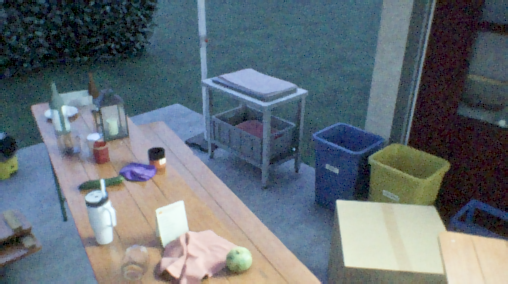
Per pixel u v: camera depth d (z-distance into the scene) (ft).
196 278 4.518
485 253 5.058
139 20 21.148
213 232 5.325
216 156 12.438
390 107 9.491
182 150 9.457
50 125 8.233
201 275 4.528
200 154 12.540
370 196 8.989
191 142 12.961
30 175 11.391
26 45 18.131
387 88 9.399
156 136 10.084
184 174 8.531
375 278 6.060
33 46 19.418
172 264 4.668
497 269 4.820
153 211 5.754
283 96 10.252
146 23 21.525
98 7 20.050
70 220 9.651
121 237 5.263
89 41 21.041
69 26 20.250
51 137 7.761
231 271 4.756
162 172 6.679
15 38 18.373
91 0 19.878
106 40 21.295
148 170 6.656
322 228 9.472
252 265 4.844
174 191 6.198
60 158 7.056
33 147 12.846
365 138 9.835
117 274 4.699
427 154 8.833
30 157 12.284
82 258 8.543
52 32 19.010
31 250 7.918
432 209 7.251
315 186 10.171
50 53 20.983
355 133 10.004
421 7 8.301
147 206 5.857
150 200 5.987
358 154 8.842
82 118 8.584
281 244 6.655
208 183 8.236
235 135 11.088
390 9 8.780
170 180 6.468
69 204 5.883
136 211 5.751
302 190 10.850
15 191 10.693
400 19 8.689
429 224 6.880
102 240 5.096
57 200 10.356
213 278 4.658
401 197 8.392
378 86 9.550
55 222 9.581
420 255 6.220
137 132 7.984
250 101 10.023
